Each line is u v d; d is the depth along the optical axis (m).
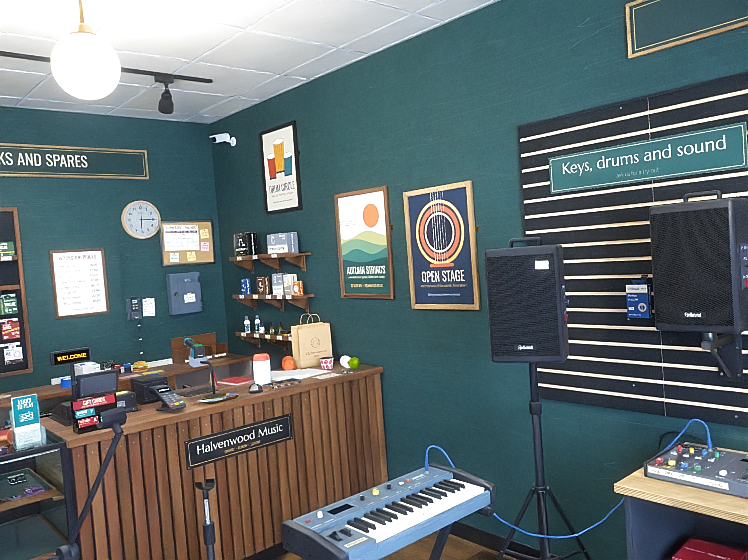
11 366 4.489
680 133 2.604
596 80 2.874
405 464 4.038
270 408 3.570
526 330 2.593
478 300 3.462
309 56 3.911
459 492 2.234
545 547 2.621
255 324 5.101
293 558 3.618
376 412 4.095
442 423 3.767
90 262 4.861
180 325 5.338
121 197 5.034
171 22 3.205
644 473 2.320
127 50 3.564
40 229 4.646
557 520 3.226
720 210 2.215
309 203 4.562
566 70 2.980
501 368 3.409
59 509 3.055
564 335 2.576
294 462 3.669
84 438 2.901
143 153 5.141
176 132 5.343
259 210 5.065
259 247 5.111
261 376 3.798
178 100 4.713
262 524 3.544
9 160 4.508
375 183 4.026
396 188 3.889
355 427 3.972
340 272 4.329
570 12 2.941
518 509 3.403
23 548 2.898
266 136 4.883
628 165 2.769
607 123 2.833
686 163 2.589
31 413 2.856
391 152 3.895
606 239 2.882
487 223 3.397
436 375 3.770
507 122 3.249
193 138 5.443
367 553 1.881
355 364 4.077
